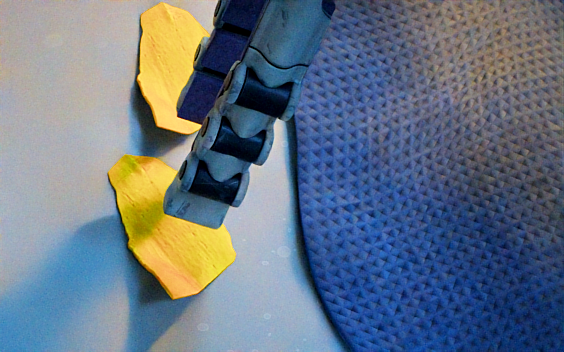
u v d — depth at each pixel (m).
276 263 0.526
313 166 0.538
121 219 0.538
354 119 0.546
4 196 0.546
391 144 0.540
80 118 0.559
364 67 0.558
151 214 0.534
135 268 0.529
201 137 0.435
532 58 0.556
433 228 0.526
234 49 0.481
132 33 0.576
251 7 0.464
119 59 0.571
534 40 0.560
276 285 0.523
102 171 0.548
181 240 0.529
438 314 0.511
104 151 0.552
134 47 0.573
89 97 0.564
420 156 0.540
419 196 0.533
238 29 0.479
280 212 0.536
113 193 0.544
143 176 0.541
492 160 0.538
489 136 0.543
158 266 0.522
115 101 0.562
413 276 0.518
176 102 0.557
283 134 0.551
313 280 0.523
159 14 0.575
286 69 0.404
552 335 0.504
